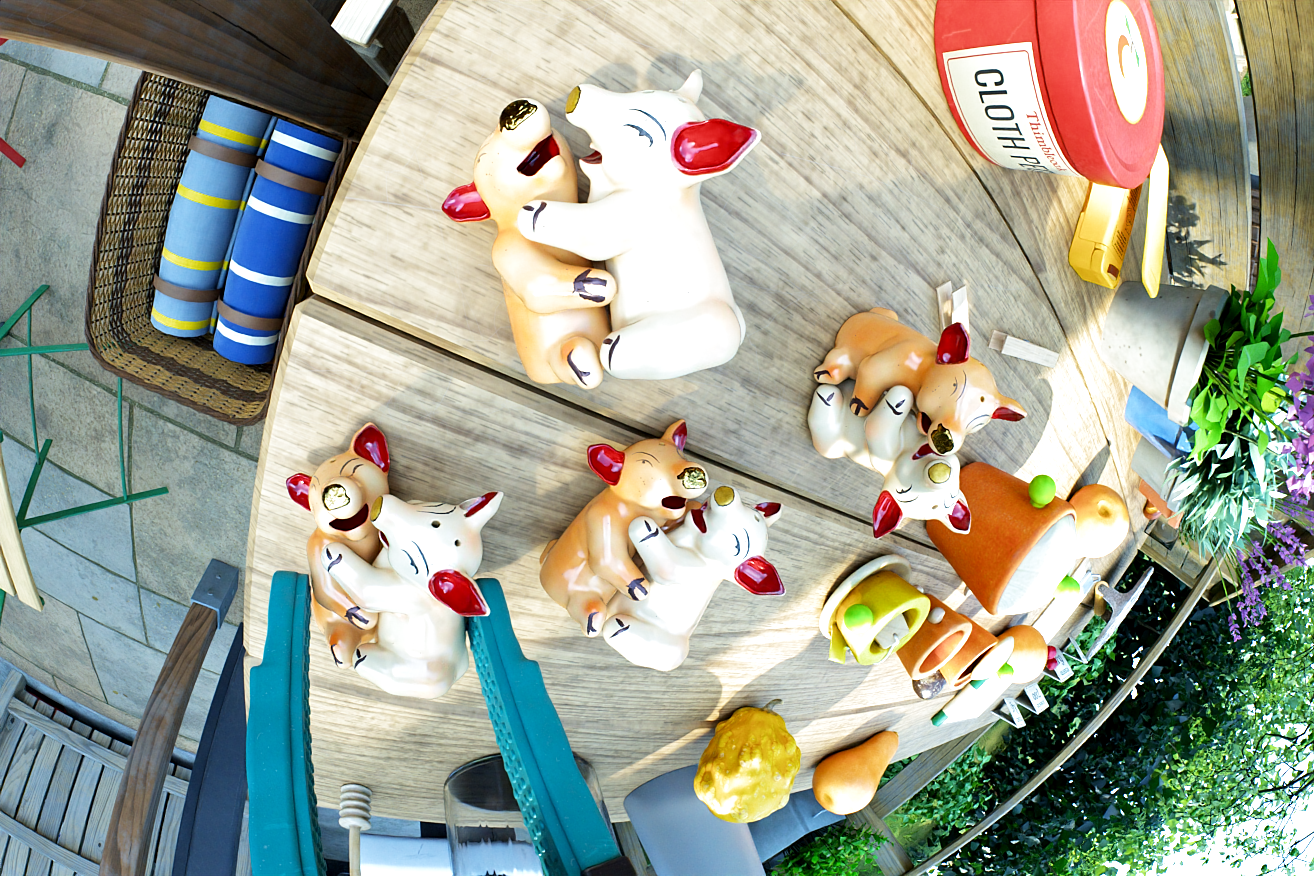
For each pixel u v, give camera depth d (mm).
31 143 318
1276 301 251
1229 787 1496
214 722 620
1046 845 3124
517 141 88
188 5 73
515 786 100
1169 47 172
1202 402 186
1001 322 210
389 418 133
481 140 110
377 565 120
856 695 343
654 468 145
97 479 651
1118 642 3377
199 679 948
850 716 364
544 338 114
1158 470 372
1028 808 3558
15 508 528
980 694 543
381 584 114
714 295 107
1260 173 177
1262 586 2038
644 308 106
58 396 546
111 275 432
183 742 1010
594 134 90
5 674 554
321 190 596
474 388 139
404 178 108
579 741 239
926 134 151
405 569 111
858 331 164
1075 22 80
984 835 3498
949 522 144
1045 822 2975
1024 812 3174
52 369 520
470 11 93
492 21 97
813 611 253
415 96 99
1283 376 185
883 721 414
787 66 126
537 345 115
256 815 53
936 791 2292
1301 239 171
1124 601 561
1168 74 195
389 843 278
